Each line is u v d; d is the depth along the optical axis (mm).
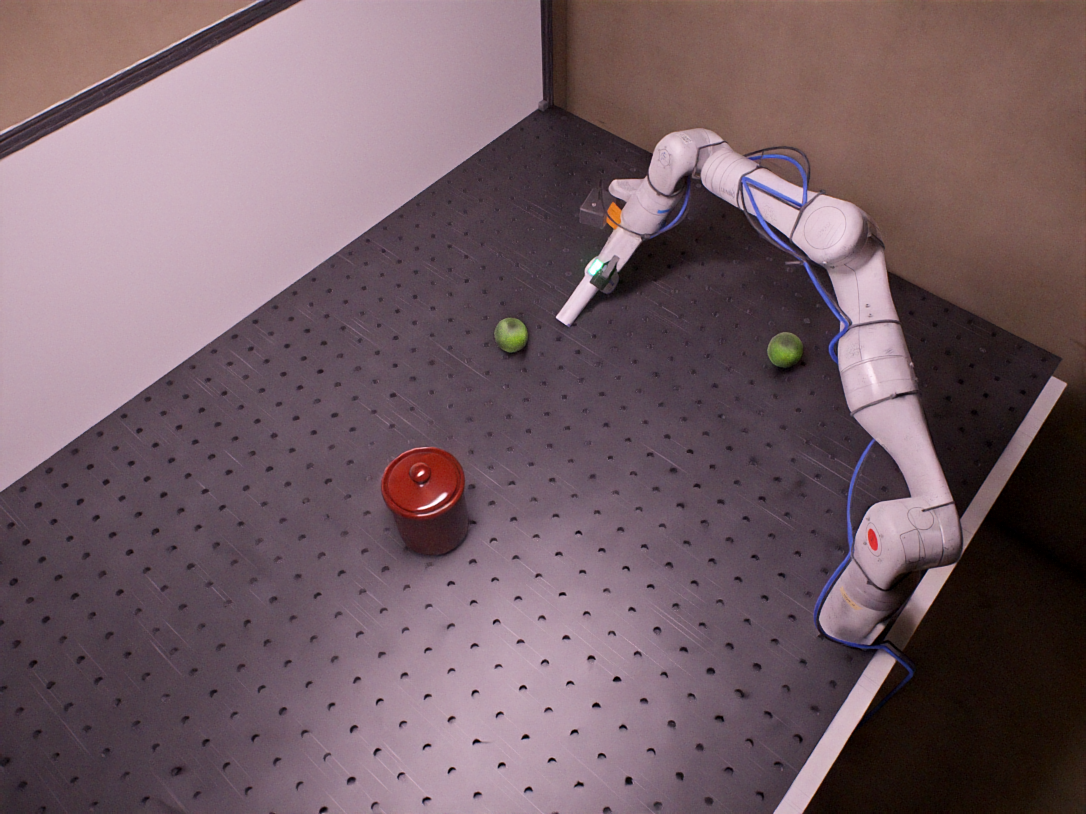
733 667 1269
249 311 1696
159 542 1403
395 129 1744
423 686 1258
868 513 1094
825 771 1185
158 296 1503
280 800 1168
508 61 1909
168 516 1432
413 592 1346
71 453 1509
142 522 1426
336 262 1784
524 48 1929
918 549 1036
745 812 1152
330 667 1277
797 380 1586
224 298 1626
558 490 1453
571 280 1745
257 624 1318
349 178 1716
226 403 1570
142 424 1544
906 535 1034
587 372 1603
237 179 1502
